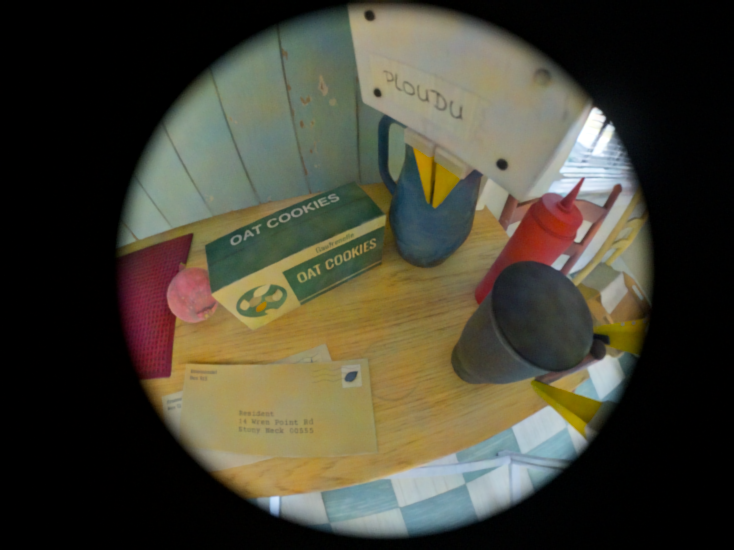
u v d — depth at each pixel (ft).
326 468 0.664
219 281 0.680
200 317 0.816
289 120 1.007
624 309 2.587
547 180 1.892
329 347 0.910
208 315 0.842
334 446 0.700
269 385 0.799
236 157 1.062
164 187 1.009
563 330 0.431
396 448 0.715
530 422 3.098
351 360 0.872
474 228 1.304
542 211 0.600
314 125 1.069
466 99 0.291
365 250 0.965
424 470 2.437
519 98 0.233
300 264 0.801
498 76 0.229
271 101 0.902
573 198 0.546
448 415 0.781
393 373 0.865
